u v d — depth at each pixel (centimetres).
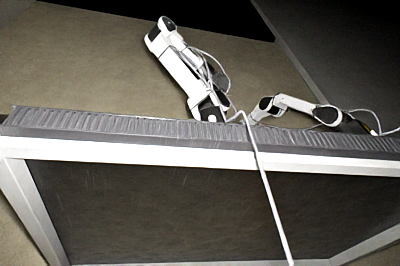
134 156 42.1
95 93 207.9
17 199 49.6
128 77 234.5
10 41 236.6
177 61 63.7
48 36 257.4
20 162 45.6
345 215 79.1
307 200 69.1
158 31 69.4
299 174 58.4
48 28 269.2
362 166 49.8
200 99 62.6
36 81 203.3
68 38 262.9
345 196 68.9
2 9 247.3
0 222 122.8
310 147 45.7
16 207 51.9
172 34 71.3
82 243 80.7
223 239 87.5
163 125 43.0
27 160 47.4
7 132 37.3
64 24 283.3
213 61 294.2
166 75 250.8
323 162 48.3
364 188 66.1
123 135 39.7
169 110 212.1
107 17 321.0
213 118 53.1
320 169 49.4
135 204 63.6
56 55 235.8
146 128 41.4
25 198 49.7
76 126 39.2
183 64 63.6
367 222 85.2
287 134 47.2
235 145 43.6
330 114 68.5
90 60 241.7
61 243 79.4
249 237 87.9
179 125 43.4
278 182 60.5
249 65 306.6
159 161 43.6
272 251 102.2
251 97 254.4
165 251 92.6
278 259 111.9
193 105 64.0
